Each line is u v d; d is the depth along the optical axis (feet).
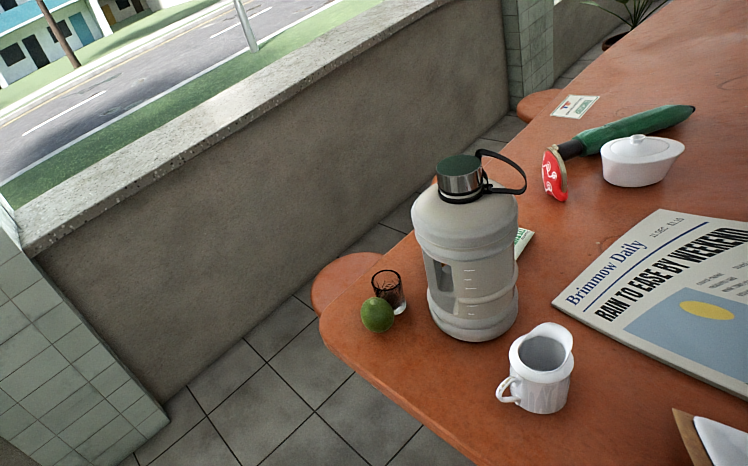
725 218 2.148
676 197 2.312
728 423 1.555
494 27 7.296
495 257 1.724
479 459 1.626
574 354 1.802
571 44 8.711
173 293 5.065
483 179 1.806
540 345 1.710
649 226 2.176
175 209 4.761
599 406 1.619
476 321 1.925
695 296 1.843
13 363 3.882
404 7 6.060
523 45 7.440
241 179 5.154
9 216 4.224
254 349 5.686
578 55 9.058
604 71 3.664
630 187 2.465
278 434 4.591
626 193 2.438
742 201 2.210
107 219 4.356
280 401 4.918
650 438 1.531
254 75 5.833
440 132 7.197
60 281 4.259
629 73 3.496
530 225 2.527
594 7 8.785
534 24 7.485
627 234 2.177
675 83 3.172
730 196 2.246
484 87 7.598
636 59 3.641
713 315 1.777
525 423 1.654
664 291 1.882
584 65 8.813
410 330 2.239
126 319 4.807
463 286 1.832
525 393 1.623
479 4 6.872
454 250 1.736
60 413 4.304
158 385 5.326
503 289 1.830
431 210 1.770
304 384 4.991
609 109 3.176
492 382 1.851
